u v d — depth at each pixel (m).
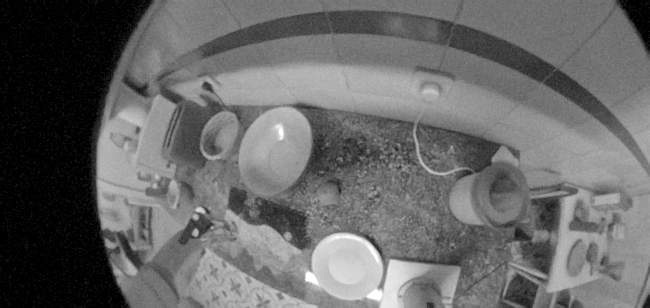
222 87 0.430
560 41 0.132
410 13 0.191
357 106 0.504
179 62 0.245
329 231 0.465
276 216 0.472
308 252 0.452
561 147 0.398
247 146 0.452
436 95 0.320
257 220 0.469
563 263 0.554
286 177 0.485
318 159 0.505
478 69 0.265
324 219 0.472
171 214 0.466
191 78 0.345
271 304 1.189
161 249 0.096
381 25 0.221
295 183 0.408
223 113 0.476
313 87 0.429
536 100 0.276
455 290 0.426
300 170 0.478
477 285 0.426
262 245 0.454
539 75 0.214
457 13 0.172
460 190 0.408
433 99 0.334
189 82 0.368
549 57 0.170
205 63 0.288
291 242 0.457
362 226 0.468
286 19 0.207
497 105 0.345
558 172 0.579
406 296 0.378
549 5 0.093
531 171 0.673
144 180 0.421
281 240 0.458
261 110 0.546
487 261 0.440
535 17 0.123
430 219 0.469
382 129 0.520
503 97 0.312
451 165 0.497
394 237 0.461
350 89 0.422
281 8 0.182
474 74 0.280
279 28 0.226
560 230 0.607
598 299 0.447
